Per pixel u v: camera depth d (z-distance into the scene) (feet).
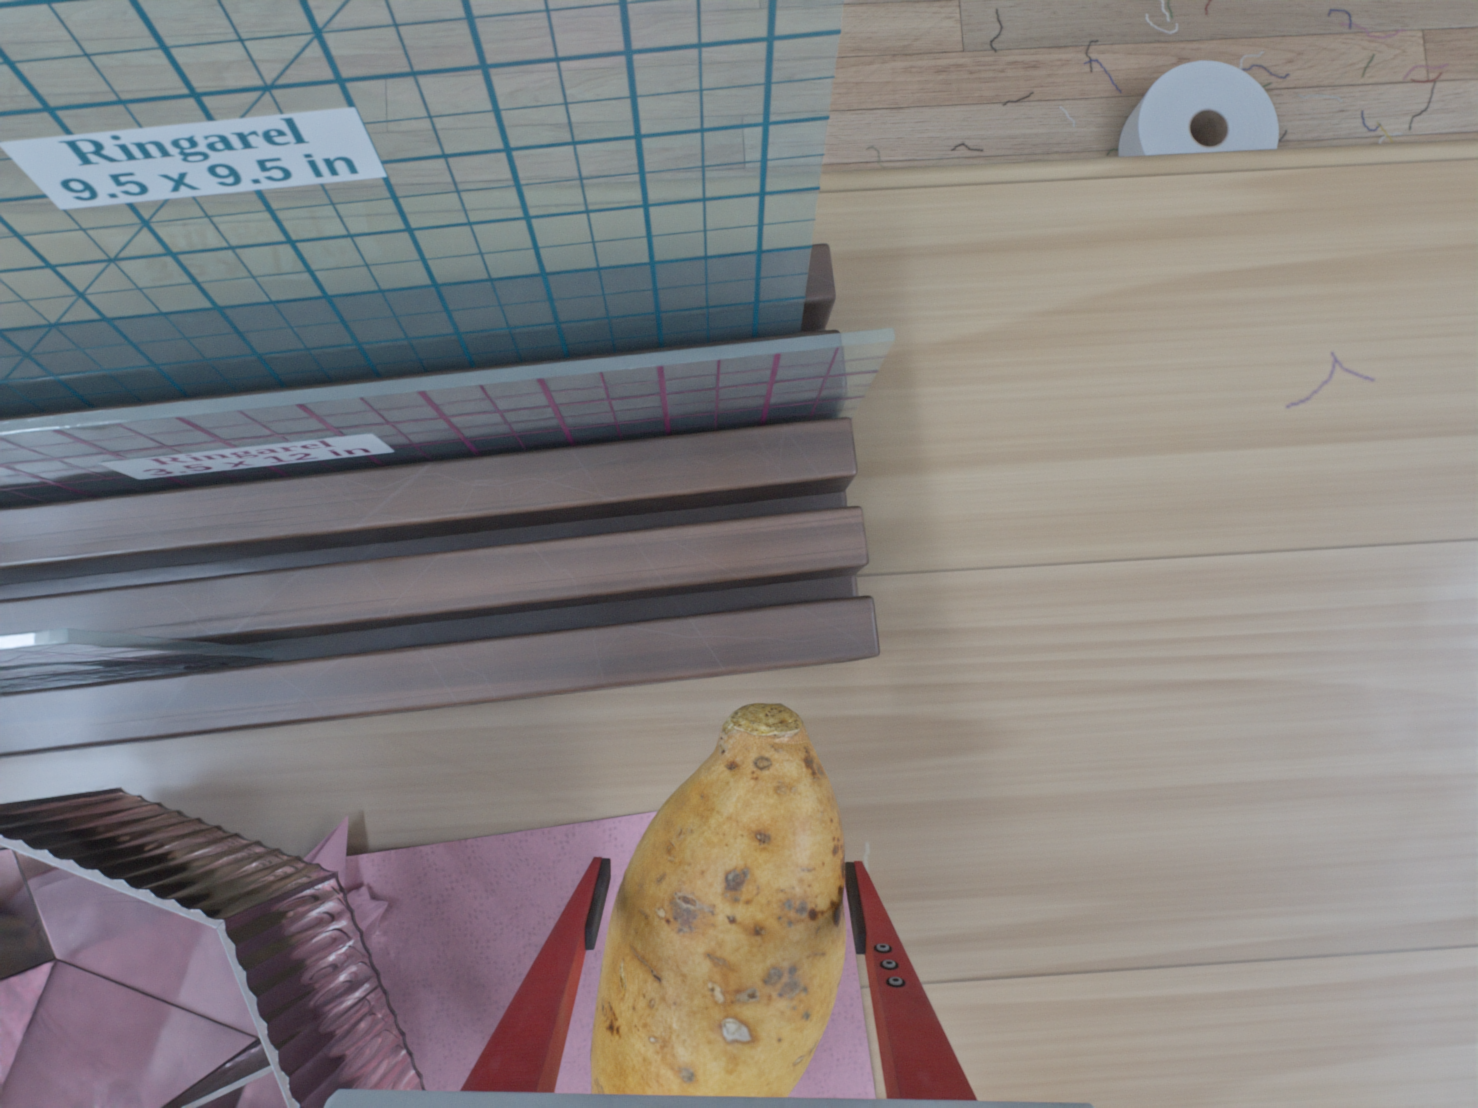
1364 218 1.245
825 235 1.232
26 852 0.844
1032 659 1.194
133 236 0.855
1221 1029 1.162
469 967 1.151
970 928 1.167
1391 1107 1.158
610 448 1.073
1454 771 1.191
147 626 1.050
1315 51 4.394
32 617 1.049
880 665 1.190
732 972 0.853
